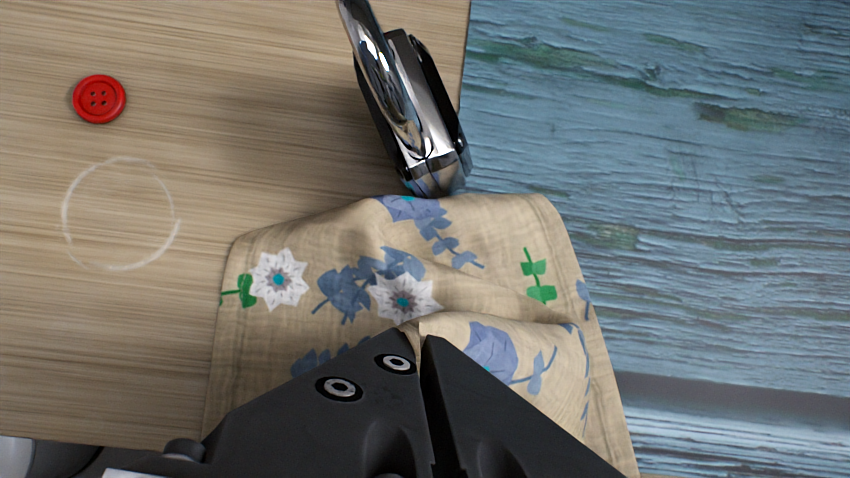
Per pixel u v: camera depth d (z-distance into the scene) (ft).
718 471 0.916
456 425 0.366
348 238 0.839
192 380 0.878
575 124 0.972
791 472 0.924
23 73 0.917
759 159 0.989
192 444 0.285
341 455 0.309
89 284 0.884
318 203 0.926
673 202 0.967
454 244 0.897
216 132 0.929
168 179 0.913
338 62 0.959
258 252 0.889
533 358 0.651
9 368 0.860
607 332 0.931
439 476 0.361
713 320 0.947
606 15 1.002
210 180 0.918
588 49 0.991
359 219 0.833
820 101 1.011
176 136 0.923
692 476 0.912
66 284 0.882
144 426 0.864
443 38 0.978
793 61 1.017
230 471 0.277
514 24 0.987
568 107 0.975
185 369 0.879
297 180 0.929
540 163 0.959
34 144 0.905
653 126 0.982
